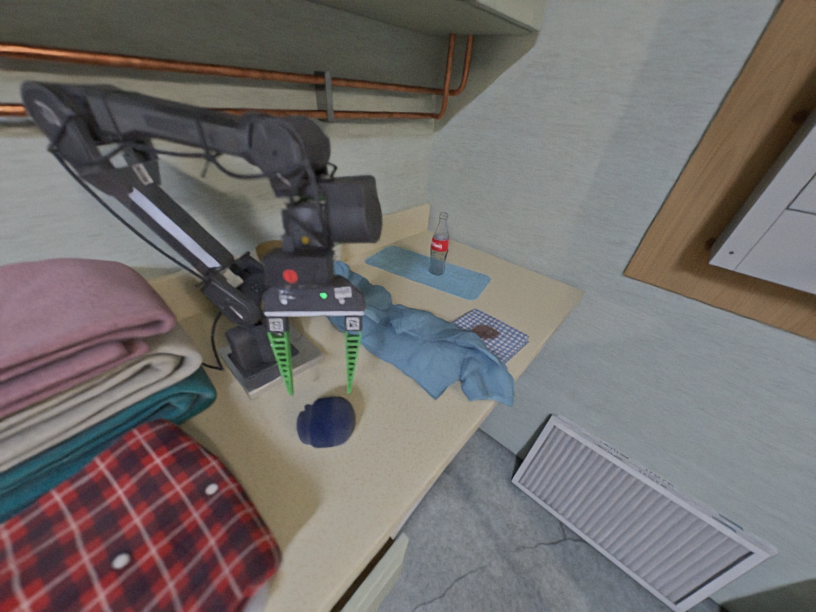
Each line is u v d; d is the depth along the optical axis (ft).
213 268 1.442
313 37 2.015
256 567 0.855
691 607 3.312
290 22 1.885
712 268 2.176
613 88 2.167
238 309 1.462
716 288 2.207
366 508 1.238
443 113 2.836
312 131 1.043
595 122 2.314
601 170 2.415
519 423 4.258
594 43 2.135
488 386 1.759
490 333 2.107
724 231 1.996
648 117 2.110
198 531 0.951
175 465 1.073
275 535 1.143
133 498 1.003
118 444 1.080
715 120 1.878
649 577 3.381
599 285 2.787
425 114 2.898
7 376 0.960
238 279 2.259
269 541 0.926
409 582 3.310
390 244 3.365
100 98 1.059
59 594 0.833
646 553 3.351
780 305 2.027
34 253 1.532
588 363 3.183
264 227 2.357
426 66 2.803
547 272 3.064
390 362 1.840
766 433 2.418
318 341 2.018
